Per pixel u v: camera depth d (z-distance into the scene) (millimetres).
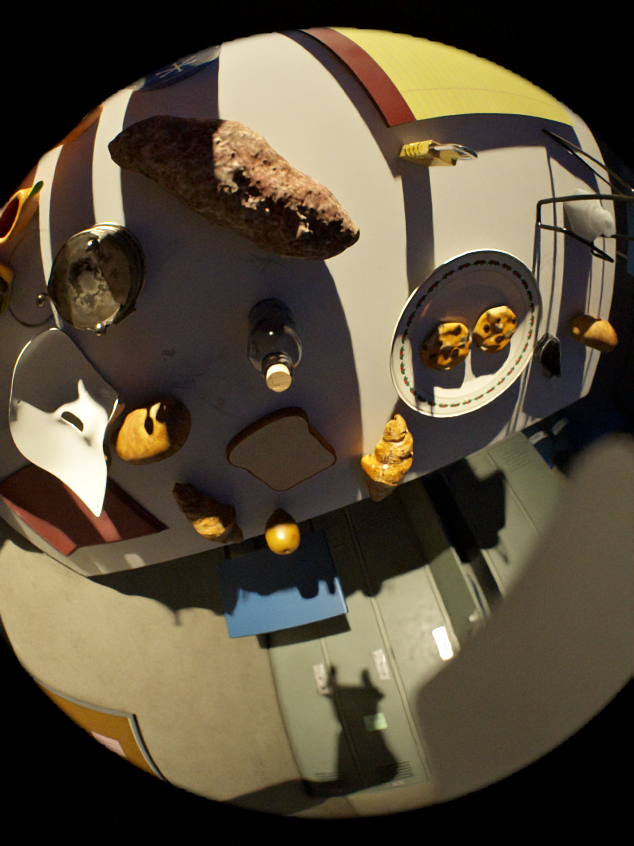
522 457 1533
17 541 355
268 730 799
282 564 786
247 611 735
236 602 757
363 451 399
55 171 82
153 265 190
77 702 205
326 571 743
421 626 1141
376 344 292
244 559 825
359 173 179
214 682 763
